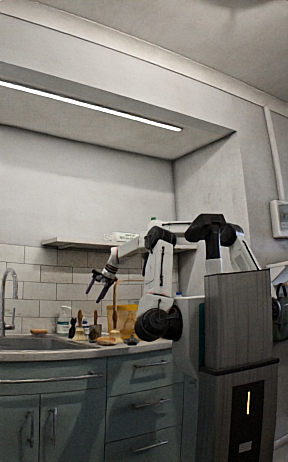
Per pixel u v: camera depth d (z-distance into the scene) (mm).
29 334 1879
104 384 1374
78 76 1866
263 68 2261
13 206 2143
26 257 2053
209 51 2140
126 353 1454
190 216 2521
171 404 1456
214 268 1276
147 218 2534
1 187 2153
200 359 1067
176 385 1508
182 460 1345
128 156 2655
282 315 1810
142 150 2643
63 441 1194
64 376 1321
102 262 2250
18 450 1108
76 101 1994
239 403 892
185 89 2211
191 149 2615
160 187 2686
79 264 2178
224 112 2318
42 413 1217
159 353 1541
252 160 2287
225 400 897
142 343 1556
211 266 1284
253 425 858
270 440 835
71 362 1358
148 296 1247
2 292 1824
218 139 2448
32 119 2233
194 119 2184
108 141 2507
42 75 1800
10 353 1256
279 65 2216
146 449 1308
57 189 2311
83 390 1326
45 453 1142
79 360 1376
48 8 1856
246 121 2406
